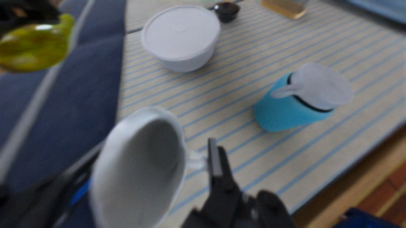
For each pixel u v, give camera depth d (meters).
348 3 0.619
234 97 0.345
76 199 0.067
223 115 0.315
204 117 0.314
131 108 0.342
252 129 0.291
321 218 0.252
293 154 0.259
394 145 0.325
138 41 0.531
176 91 0.366
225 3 0.539
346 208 0.258
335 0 0.645
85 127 0.310
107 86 0.386
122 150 0.094
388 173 0.579
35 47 0.140
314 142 0.270
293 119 0.185
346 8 0.584
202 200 0.225
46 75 0.426
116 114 0.331
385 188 0.550
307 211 0.277
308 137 0.276
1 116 0.343
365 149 0.265
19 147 0.289
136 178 0.094
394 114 0.298
